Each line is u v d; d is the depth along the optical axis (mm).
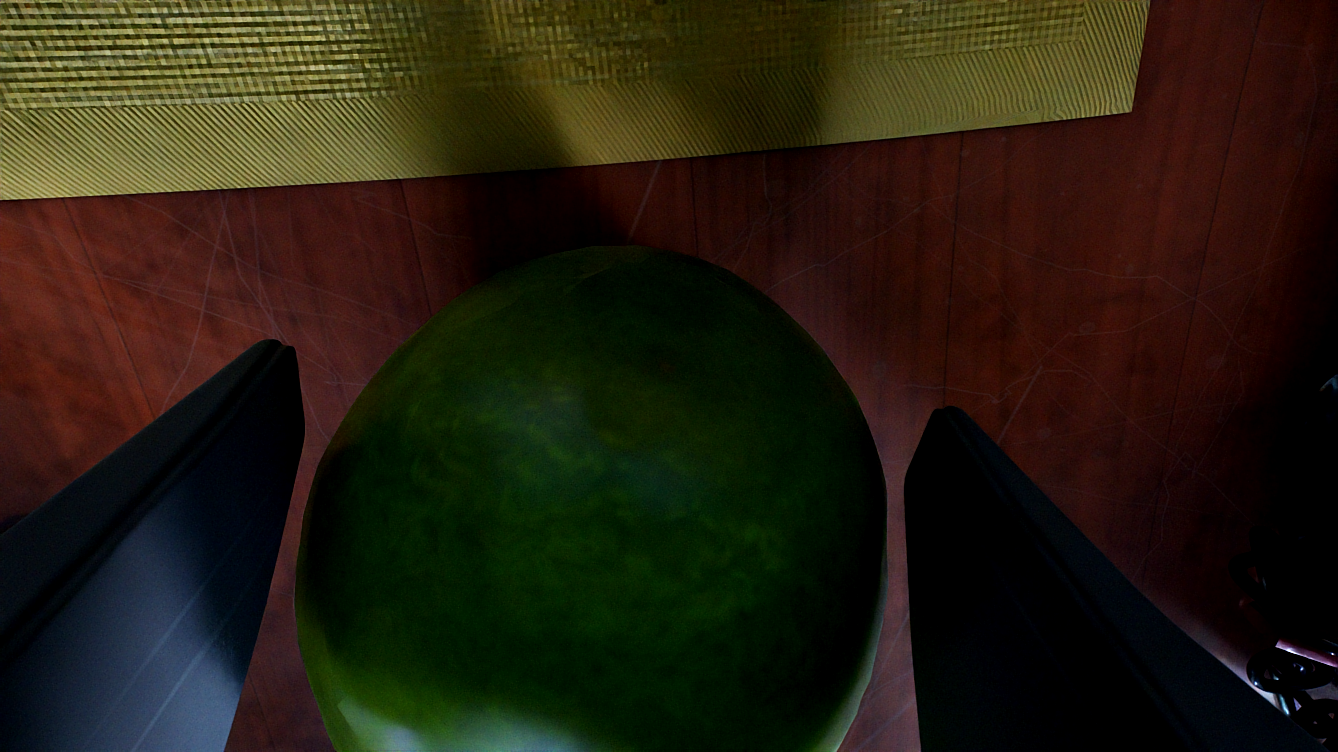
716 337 73
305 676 143
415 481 64
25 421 119
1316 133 128
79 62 101
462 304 80
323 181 111
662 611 60
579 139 111
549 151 112
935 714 77
